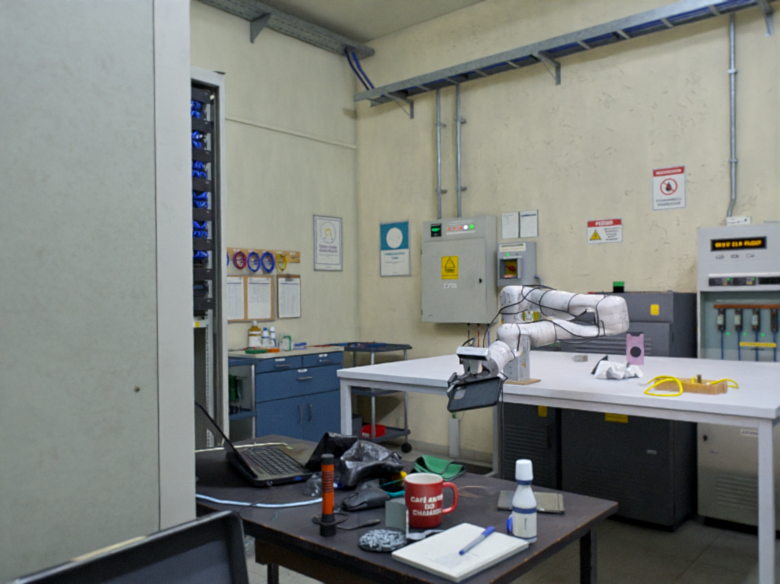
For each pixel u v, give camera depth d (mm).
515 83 4656
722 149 3792
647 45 4060
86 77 1037
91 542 1039
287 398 4459
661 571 2910
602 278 4261
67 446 1012
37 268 980
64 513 1008
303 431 4564
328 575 1334
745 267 3325
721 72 3791
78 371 1025
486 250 4653
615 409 2060
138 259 1101
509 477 3919
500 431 3960
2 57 945
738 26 3731
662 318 3367
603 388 2179
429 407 5179
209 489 1626
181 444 1162
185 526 1044
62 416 1007
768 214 3644
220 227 2700
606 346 3495
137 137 1101
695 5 3596
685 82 3919
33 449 975
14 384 956
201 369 2836
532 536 1252
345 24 5204
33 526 974
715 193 3818
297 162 5156
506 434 3933
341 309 5516
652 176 4047
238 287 4714
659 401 1966
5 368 947
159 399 1130
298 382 4531
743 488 3322
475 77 4752
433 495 1333
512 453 3906
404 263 5319
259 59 4879
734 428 3348
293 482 1680
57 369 1001
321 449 1703
